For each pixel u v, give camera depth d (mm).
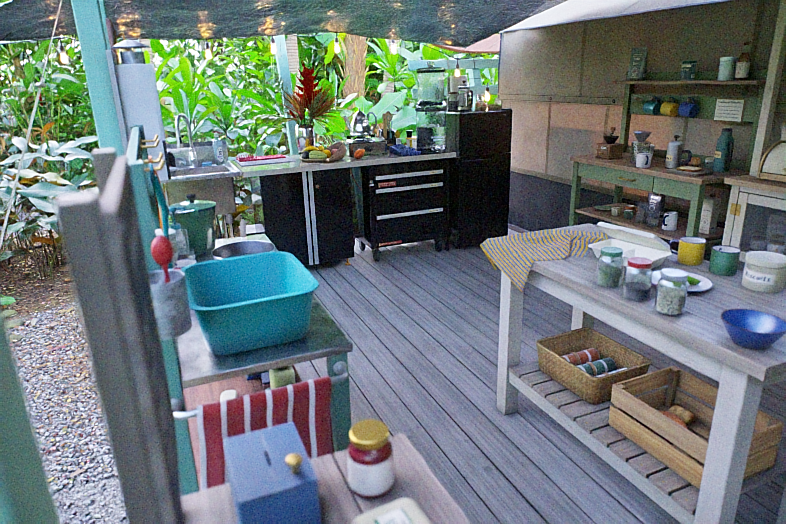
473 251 4791
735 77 3103
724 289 1747
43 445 2701
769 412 2463
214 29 4324
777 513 1912
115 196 446
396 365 2965
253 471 792
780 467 1764
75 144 5303
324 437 1317
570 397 2176
